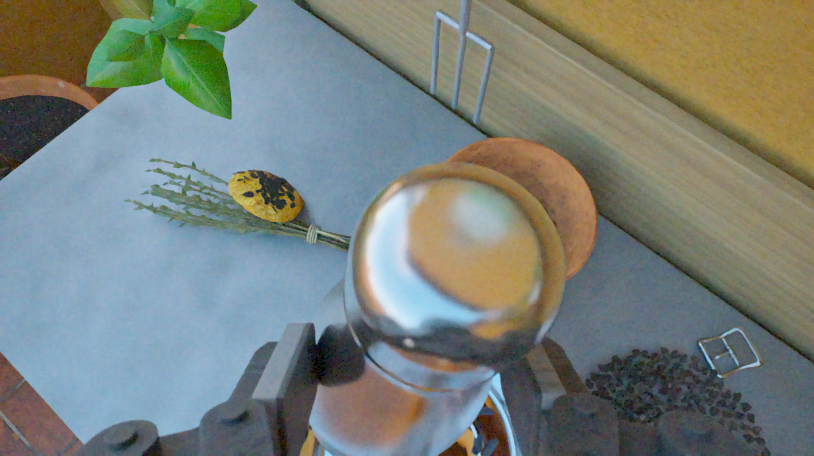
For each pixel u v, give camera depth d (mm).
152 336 453
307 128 537
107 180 509
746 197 387
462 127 541
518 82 464
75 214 495
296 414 117
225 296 468
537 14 436
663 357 445
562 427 93
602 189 498
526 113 490
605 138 442
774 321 473
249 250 485
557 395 106
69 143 524
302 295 470
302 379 124
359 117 543
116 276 473
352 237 90
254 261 481
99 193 504
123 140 527
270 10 595
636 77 415
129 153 521
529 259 83
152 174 513
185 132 532
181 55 286
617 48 407
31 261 476
